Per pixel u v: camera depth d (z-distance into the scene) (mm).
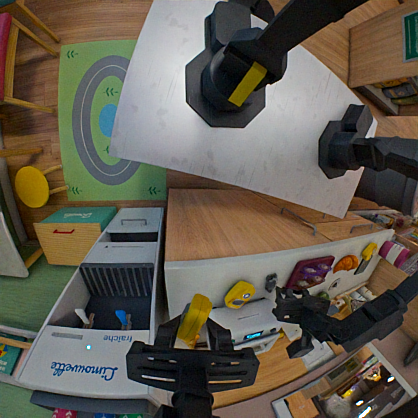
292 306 270
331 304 615
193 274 356
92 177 1001
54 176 922
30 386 149
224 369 132
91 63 714
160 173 1107
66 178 952
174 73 291
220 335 174
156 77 287
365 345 449
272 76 213
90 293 531
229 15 217
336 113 403
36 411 192
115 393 188
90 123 867
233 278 390
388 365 333
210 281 377
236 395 371
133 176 1071
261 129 381
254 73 210
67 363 210
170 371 141
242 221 631
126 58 760
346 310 671
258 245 469
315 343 526
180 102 320
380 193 911
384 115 1335
